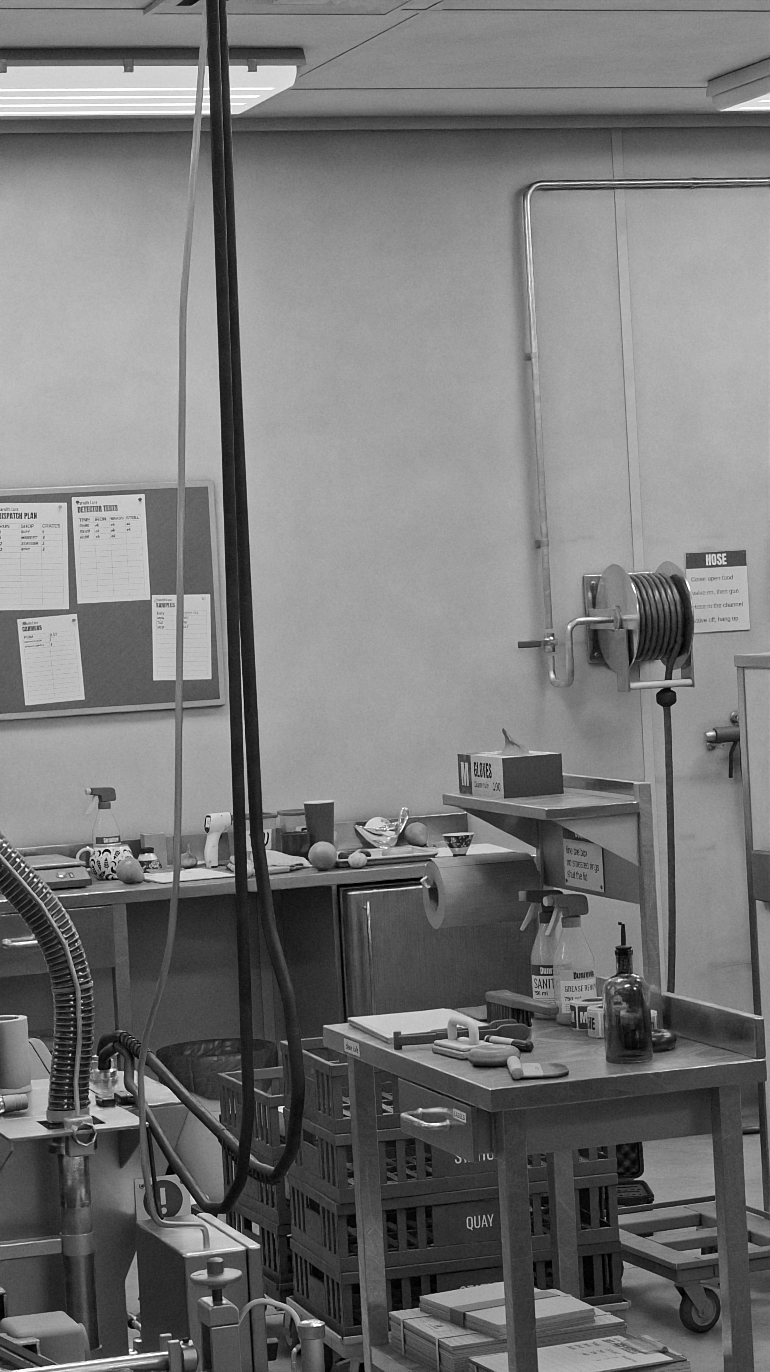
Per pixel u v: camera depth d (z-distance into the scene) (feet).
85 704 30.202
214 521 30.580
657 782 32.145
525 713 31.688
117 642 30.292
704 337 32.241
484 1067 18.329
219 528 30.672
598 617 31.236
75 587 30.156
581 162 31.795
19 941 28.001
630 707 32.042
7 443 30.010
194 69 26.367
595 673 31.917
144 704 30.388
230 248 11.584
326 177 30.961
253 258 30.741
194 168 11.590
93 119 30.126
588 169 31.819
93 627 30.216
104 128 30.161
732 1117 18.180
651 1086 17.895
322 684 31.020
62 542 30.109
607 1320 19.610
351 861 29.043
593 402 31.870
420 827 30.922
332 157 30.977
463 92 29.699
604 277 31.889
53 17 24.583
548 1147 18.044
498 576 31.578
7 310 29.993
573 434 31.808
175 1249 12.551
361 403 31.105
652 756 32.117
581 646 31.866
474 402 31.473
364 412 31.116
